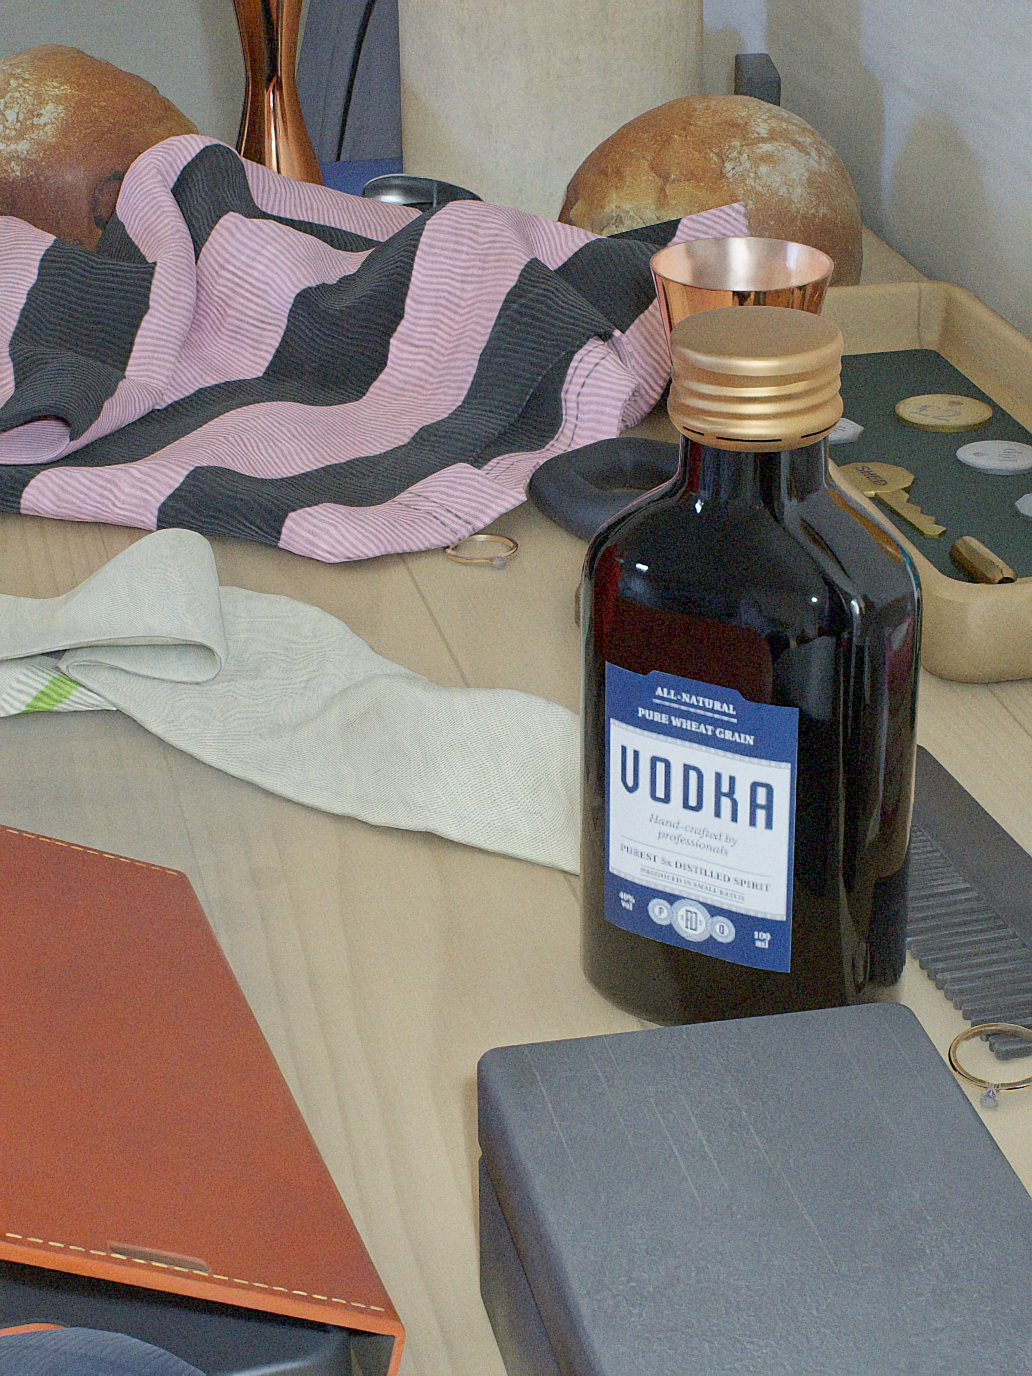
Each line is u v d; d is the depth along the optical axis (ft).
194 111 7.037
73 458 2.913
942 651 2.475
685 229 3.210
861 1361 1.441
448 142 3.643
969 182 3.364
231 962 2.102
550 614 2.630
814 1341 1.455
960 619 2.456
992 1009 2.024
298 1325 1.709
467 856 2.237
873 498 2.806
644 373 3.071
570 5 3.531
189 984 1.912
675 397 1.862
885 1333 1.460
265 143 3.726
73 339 3.052
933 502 2.796
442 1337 1.724
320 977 2.083
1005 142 3.250
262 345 3.139
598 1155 1.597
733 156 3.259
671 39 3.610
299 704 2.446
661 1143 1.607
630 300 3.103
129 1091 1.743
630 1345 1.453
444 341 3.084
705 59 4.309
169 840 2.263
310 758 2.350
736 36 4.154
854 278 3.324
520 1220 1.598
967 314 3.119
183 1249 1.602
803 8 3.863
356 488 2.873
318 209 3.378
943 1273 1.502
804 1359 1.442
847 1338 1.456
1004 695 2.478
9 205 3.458
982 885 2.165
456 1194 1.850
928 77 3.455
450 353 3.070
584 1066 1.675
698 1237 1.531
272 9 3.662
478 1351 1.712
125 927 1.952
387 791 2.275
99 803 2.317
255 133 3.727
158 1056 1.800
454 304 3.091
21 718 2.452
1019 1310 1.475
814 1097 1.645
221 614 2.543
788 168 3.241
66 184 3.439
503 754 2.254
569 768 2.202
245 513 2.733
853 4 3.677
